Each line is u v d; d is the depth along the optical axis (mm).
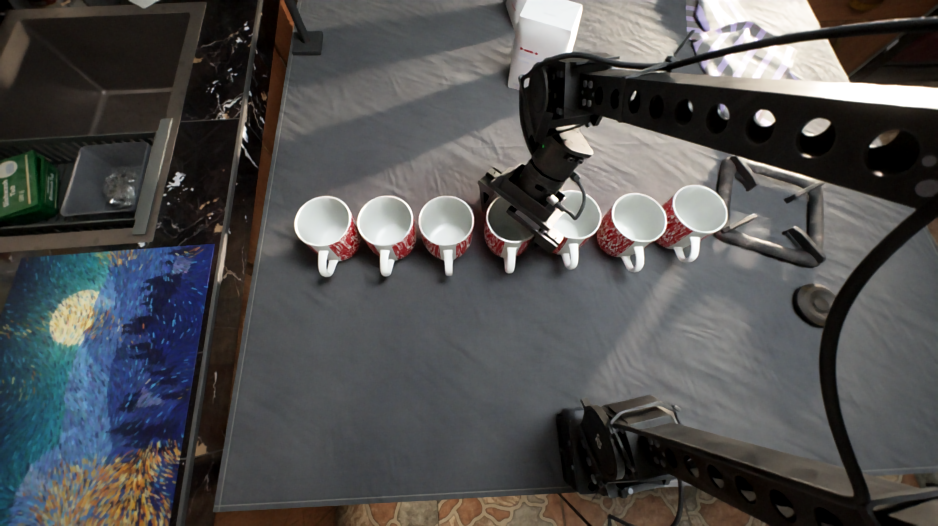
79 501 486
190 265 603
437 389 549
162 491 492
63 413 523
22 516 480
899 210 669
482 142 706
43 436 512
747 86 185
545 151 445
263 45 821
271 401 539
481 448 522
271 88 900
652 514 1148
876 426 541
